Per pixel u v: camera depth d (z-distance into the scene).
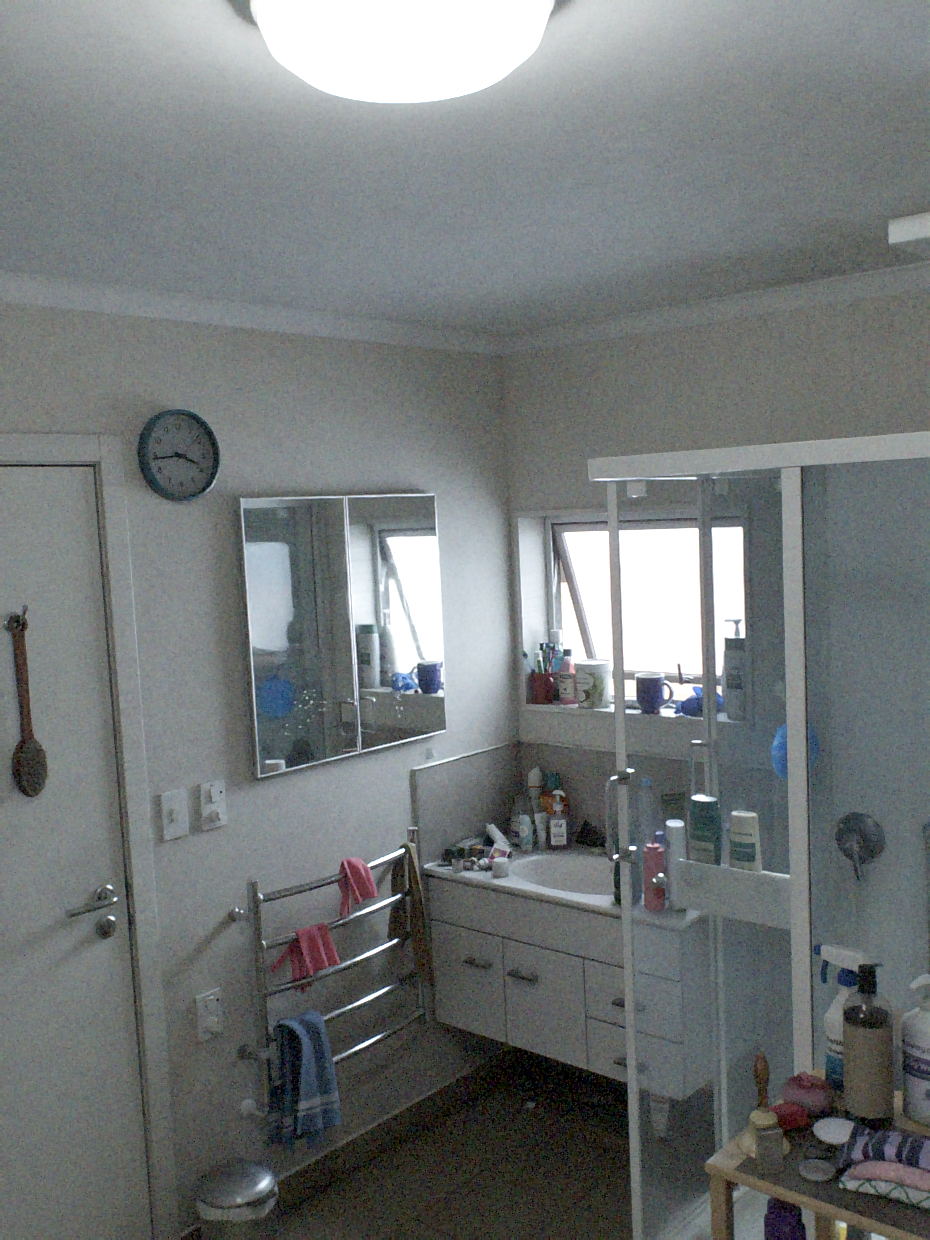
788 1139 1.975
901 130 1.843
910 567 3.042
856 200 2.266
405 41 1.195
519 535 3.858
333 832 3.345
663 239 2.521
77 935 2.761
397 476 3.493
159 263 2.525
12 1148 2.656
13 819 2.635
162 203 2.061
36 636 2.663
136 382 2.830
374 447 3.420
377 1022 3.498
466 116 1.685
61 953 2.732
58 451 2.672
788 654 2.263
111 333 2.777
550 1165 3.412
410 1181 3.363
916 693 3.066
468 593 3.744
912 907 3.132
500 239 2.450
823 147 1.914
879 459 2.109
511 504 3.877
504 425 3.851
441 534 3.642
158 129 1.679
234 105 1.597
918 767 3.082
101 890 2.795
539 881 3.626
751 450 2.268
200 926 3.015
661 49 1.471
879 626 3.111
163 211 2.113
